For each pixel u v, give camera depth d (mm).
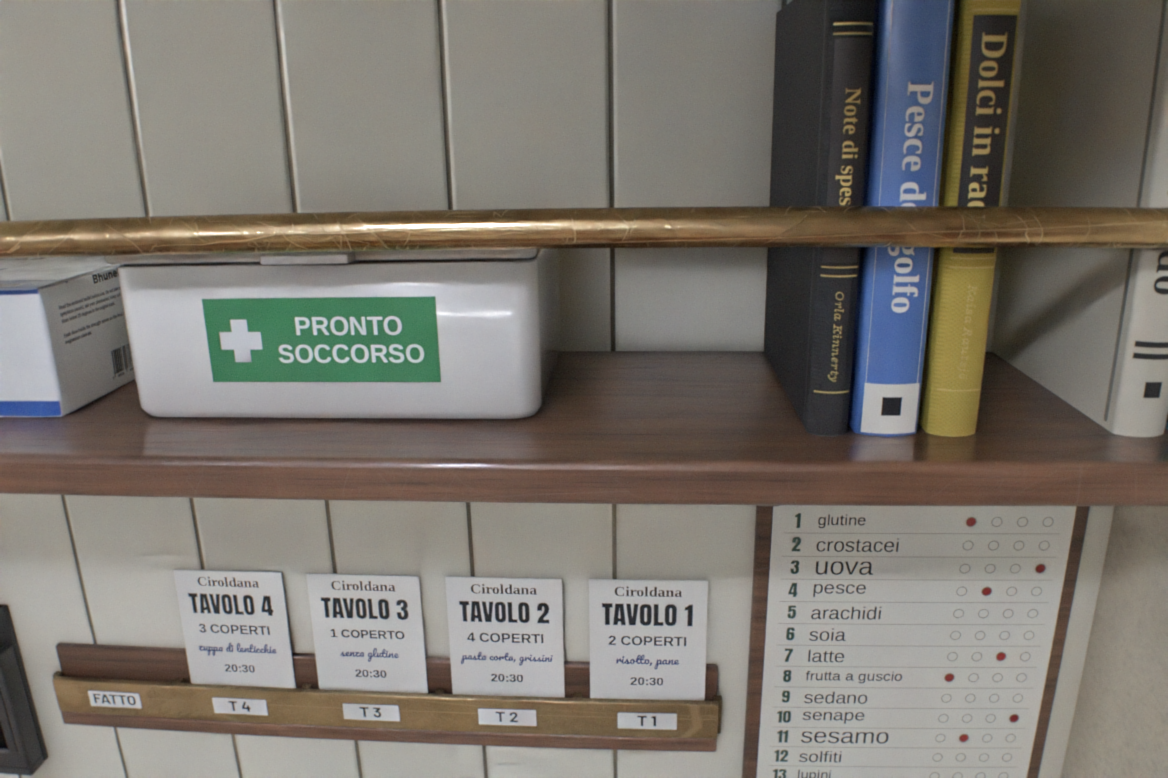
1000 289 505
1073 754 593
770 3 474
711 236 340
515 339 398
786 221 336
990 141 344
